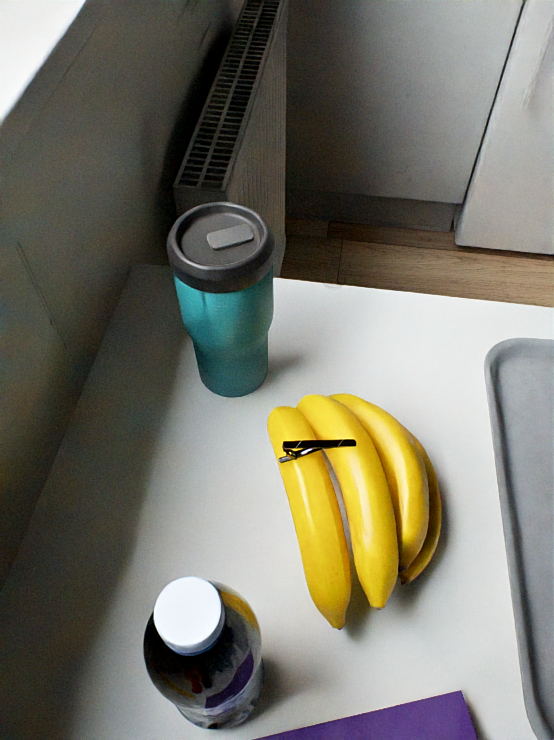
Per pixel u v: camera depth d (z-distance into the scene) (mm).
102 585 483
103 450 552
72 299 594
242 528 510
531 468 539
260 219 470
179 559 495
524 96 1293
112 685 442
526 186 1509
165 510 519
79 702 436
